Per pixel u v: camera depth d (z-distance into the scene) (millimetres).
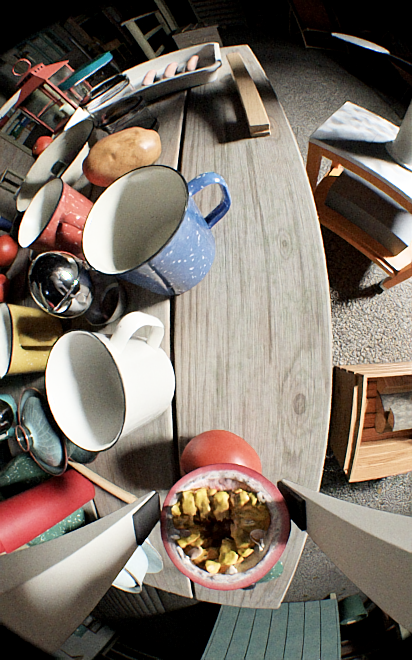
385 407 673
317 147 364
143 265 122
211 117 198
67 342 144
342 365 807
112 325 218
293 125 860
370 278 781
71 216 157
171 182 134
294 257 173
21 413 183
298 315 172
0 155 1018
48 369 142
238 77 153
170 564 197
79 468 219
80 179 254
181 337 197
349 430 600
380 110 666
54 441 158
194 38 709
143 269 127
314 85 795
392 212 480
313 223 168
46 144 263
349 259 807
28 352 184
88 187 245
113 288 218
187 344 195
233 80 192
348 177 518
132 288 212
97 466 224
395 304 747
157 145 180
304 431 167
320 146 357
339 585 674
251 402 179
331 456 803
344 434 642
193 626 930
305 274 170
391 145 278
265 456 174
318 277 167
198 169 199
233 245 187
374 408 754
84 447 130
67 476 206
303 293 171
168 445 198
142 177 132
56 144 235
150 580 207
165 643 1039
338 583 681
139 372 143
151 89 201
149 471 204
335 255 825
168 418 199
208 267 183
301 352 170
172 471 197
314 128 826
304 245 171
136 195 151
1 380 300
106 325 220
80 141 245
